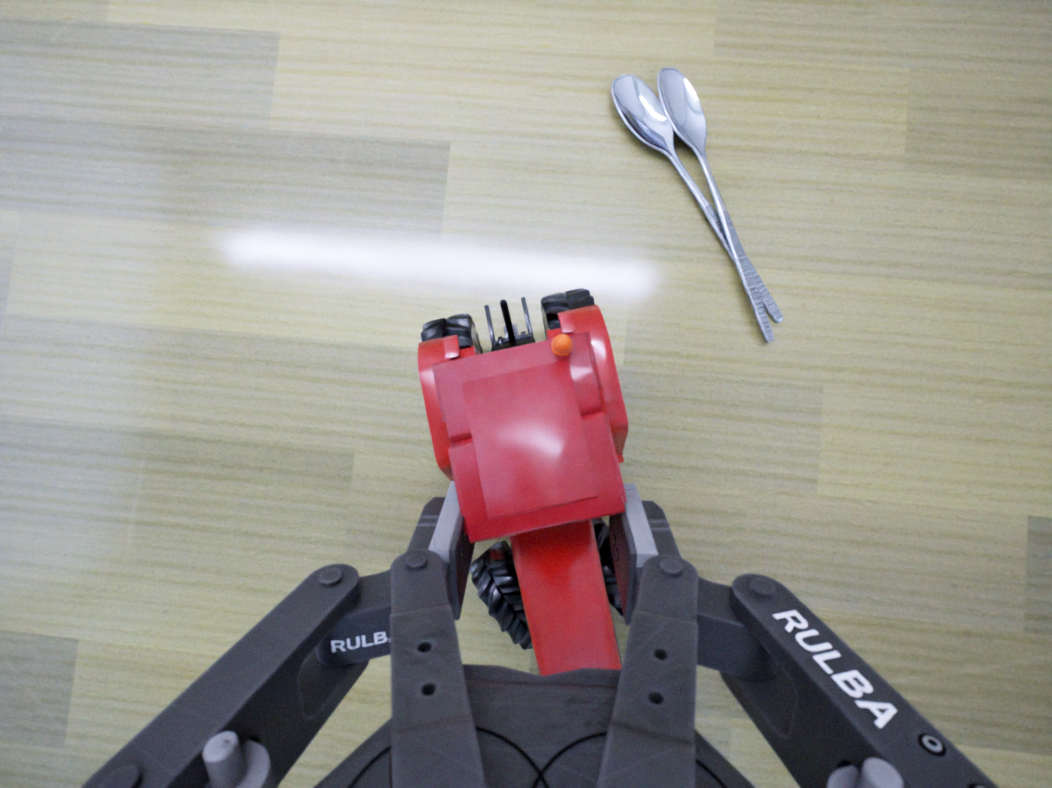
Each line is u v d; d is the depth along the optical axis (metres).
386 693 0.240
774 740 0.105
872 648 0.232
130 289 0.258
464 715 0.082
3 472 0.255
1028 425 0.235
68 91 0.266
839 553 0.235
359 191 0.255
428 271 0.252
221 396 0.252
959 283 0.240
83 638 0.248
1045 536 0.232
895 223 0.243
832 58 0.249
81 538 0.251
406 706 0.084
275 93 0.260
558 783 0.078
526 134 0.253
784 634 0.103
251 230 0.257
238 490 0.249
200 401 0.253
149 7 0.266
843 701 0.089
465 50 0.257
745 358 0.242
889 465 0.236
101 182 0.262
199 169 0.260
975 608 0.231
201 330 0.255
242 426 0.251
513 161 0.253
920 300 0.240
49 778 0.245
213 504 0.249
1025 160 0.242
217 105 0.262
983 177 0.242
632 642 0.095
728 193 0.247
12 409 0.257
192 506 0.250
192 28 0.265
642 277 0.247
